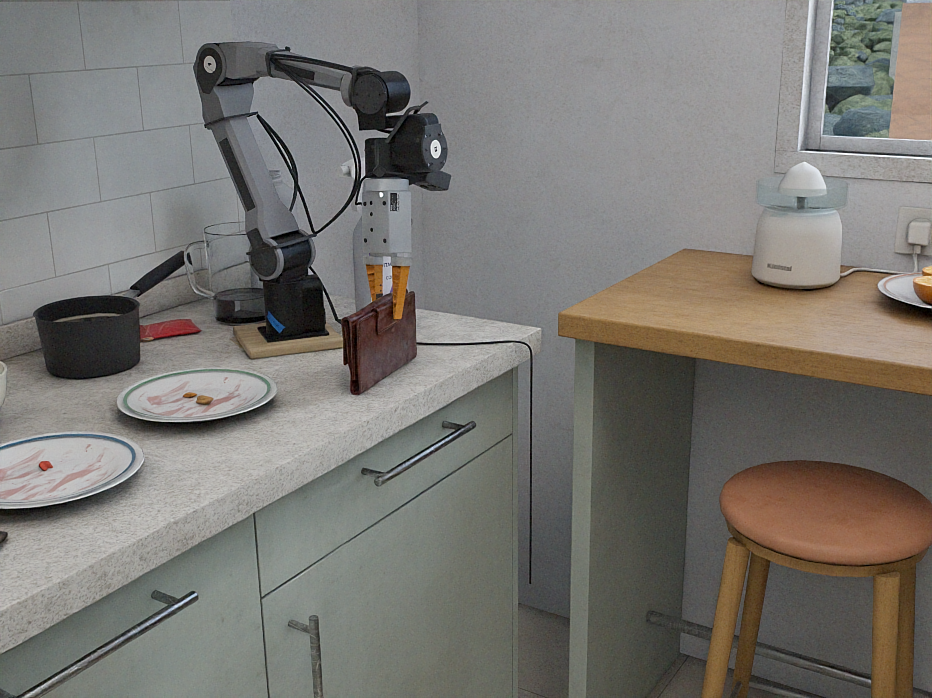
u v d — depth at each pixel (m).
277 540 1.278
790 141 1.978
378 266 1.491
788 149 1.984
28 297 1.601
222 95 1.548
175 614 1.150
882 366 1.456
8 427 1.317
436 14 2.308
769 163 2.014
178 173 1.813
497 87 2.277
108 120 1.675
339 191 2.198
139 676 1.119
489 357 1.566
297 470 1.226
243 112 1.591
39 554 1.007
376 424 1.347
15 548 1.019
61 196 1.623
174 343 1.642
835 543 1.518
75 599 0.980
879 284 1.752
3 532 1.037
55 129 1.597
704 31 2.013
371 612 1.475
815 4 1.974
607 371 1.816
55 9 1.566
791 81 1.949
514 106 2.267
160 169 1.779
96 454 1.205
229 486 1.145
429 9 2.314
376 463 1.431
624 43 2.102
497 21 2.236
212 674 1.215
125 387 1.452
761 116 1.999
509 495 1.775
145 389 1.392
